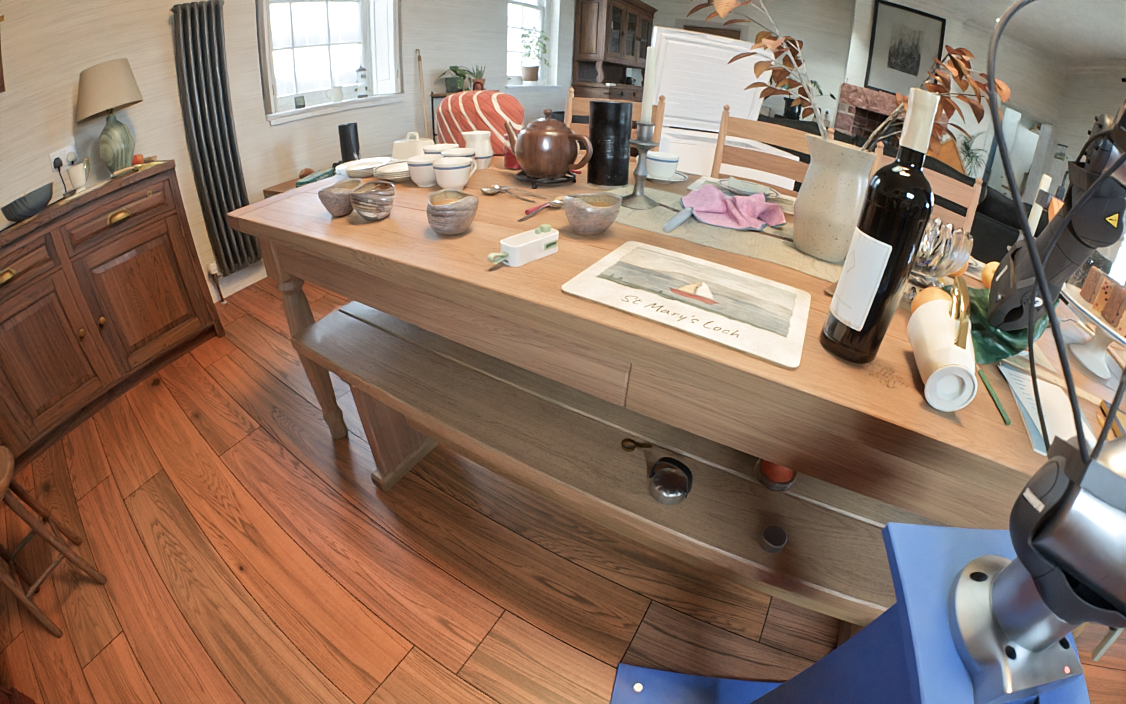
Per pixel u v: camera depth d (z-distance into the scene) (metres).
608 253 0.643
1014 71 2.916
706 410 0.529
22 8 0.497
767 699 0.386
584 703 0.733
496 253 0.575
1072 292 0.504
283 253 0.893
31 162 0.878
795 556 0.557
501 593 0.941
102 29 0.913
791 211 0.940
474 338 0.681
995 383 0.411
